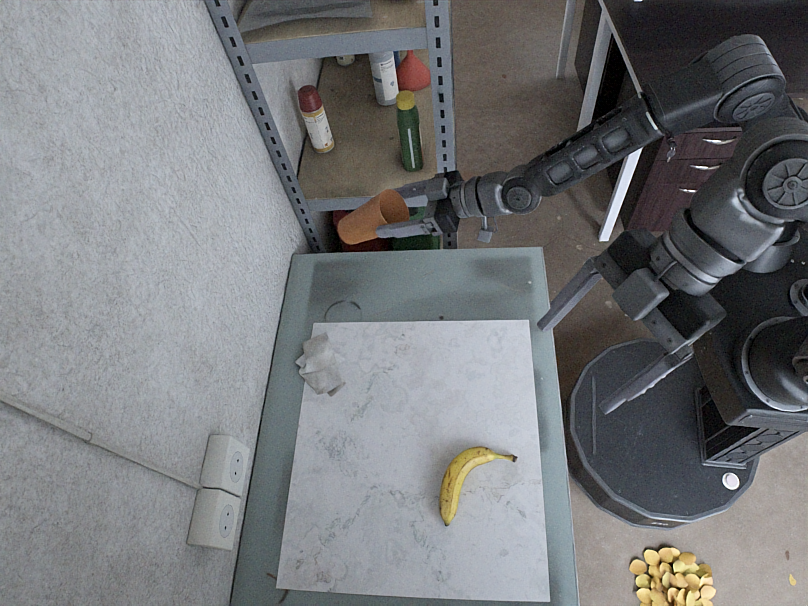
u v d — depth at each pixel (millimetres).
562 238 2184
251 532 899
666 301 425
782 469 1596
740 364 795
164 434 679
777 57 1559
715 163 1728
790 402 736
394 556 851
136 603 596
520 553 830
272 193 1101
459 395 987
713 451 1366
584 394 1565
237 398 912
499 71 2831
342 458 950
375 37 836
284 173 1127
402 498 900
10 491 427
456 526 865
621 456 1455
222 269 863
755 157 341
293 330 1109
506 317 1064
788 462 1605
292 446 974
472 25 3106
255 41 852
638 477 1419
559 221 2233
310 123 1203
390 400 999
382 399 1002
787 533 1496
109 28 564
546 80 2746
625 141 691
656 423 1491
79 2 512
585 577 1518
